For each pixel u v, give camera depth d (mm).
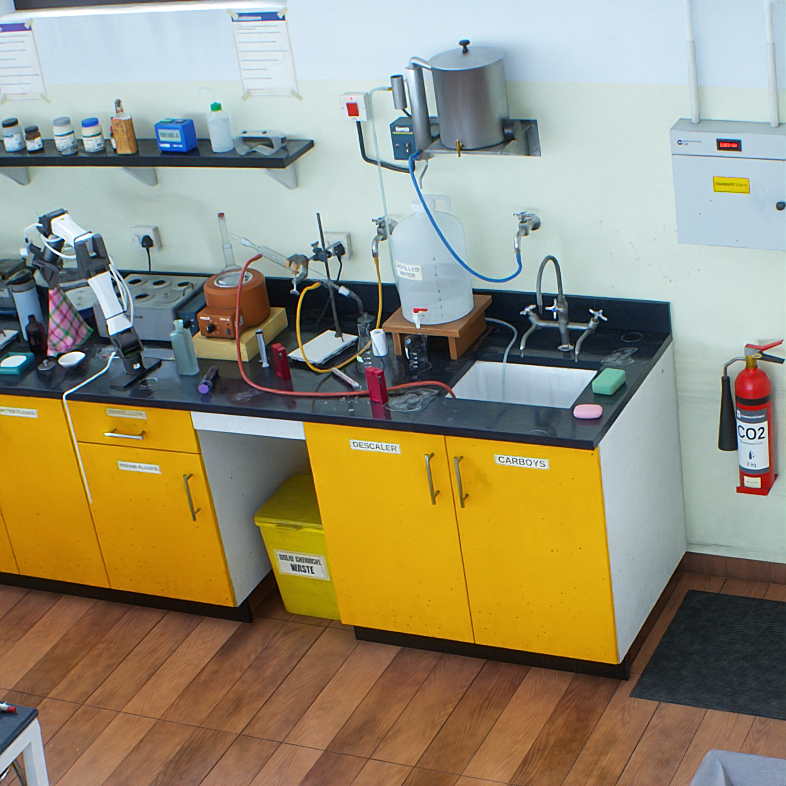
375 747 5403
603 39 5052
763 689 5410
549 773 5207
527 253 5560
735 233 5124
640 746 5261
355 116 5473
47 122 5994
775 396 5497
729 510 5801
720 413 5509
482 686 5602
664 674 5533
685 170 5073
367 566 5601
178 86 5707
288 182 5689
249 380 5526
